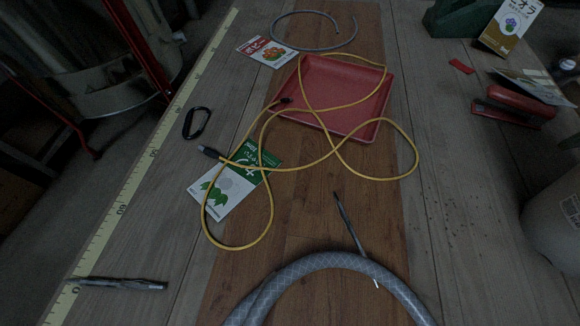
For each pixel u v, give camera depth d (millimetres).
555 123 379
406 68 466
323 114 389
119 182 1216
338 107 391
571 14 2059
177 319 245
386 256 274
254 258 276
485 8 467
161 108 1511
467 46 504
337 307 247
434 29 511
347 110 393
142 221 306
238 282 263
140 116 1477
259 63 487
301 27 560
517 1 456
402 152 355
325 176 334
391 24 560
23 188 1106
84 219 1109
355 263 244
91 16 672
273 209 305
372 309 245
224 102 425
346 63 430
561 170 331
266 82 453
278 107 391
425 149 357
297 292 256
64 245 1043
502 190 317
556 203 242
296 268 232
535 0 455
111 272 272
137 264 276
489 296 249
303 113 392
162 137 383
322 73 448
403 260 271
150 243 290
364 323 239
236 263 274
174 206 316
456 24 496
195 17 2123
